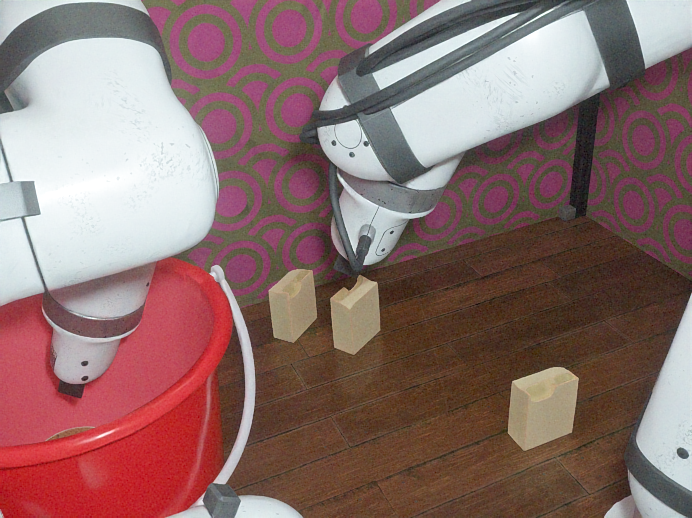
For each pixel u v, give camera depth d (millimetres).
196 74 862
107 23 343
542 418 766
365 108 392
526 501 725
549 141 1123
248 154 934
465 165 1079
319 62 917
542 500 725
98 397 804
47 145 309
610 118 1090
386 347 941
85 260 324
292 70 908
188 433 614
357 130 432
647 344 917
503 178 1119
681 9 362
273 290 933
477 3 304
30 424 767
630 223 1108
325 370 909
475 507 723
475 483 748
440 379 883
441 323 977
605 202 1147
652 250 1081
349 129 435
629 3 369
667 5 362
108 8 347
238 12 850
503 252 1118
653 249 1078
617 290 1017
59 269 321
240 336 706
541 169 1141
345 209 530
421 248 1115
